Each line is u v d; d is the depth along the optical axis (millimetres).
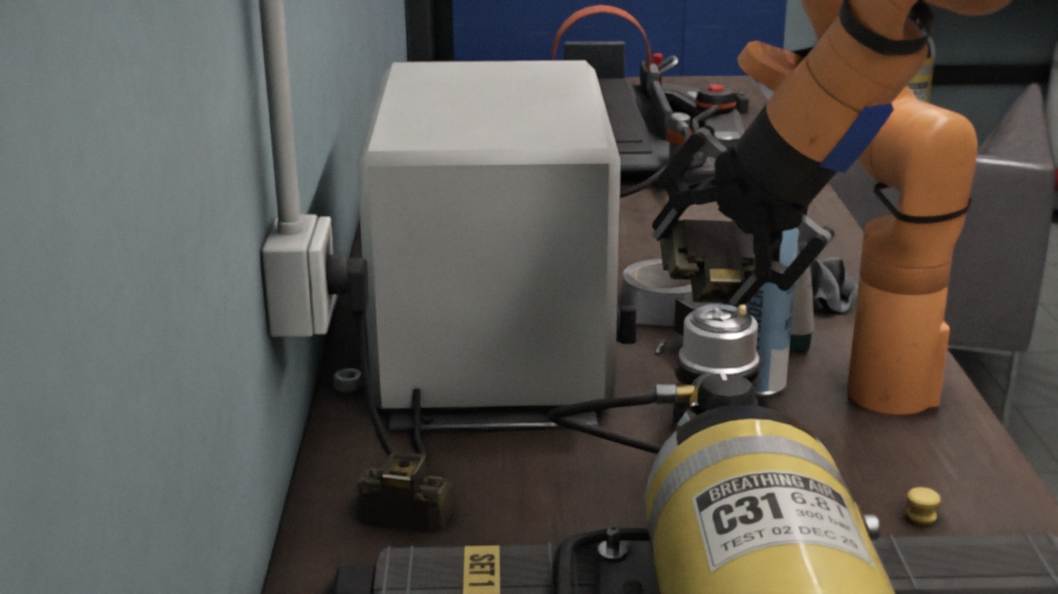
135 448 751
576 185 1295
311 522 1224
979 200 2741
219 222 986
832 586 817
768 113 979
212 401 953
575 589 1091
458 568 1116
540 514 1236
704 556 883
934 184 1300
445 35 4414
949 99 4566
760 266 1050
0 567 547
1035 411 3212
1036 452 3034
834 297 1638
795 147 964
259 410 1136
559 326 1357
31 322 588
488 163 1284
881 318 1375
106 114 705
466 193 1295
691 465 979
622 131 2245
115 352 715
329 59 1648
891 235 1330
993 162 2715
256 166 1140
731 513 902
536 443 1356
